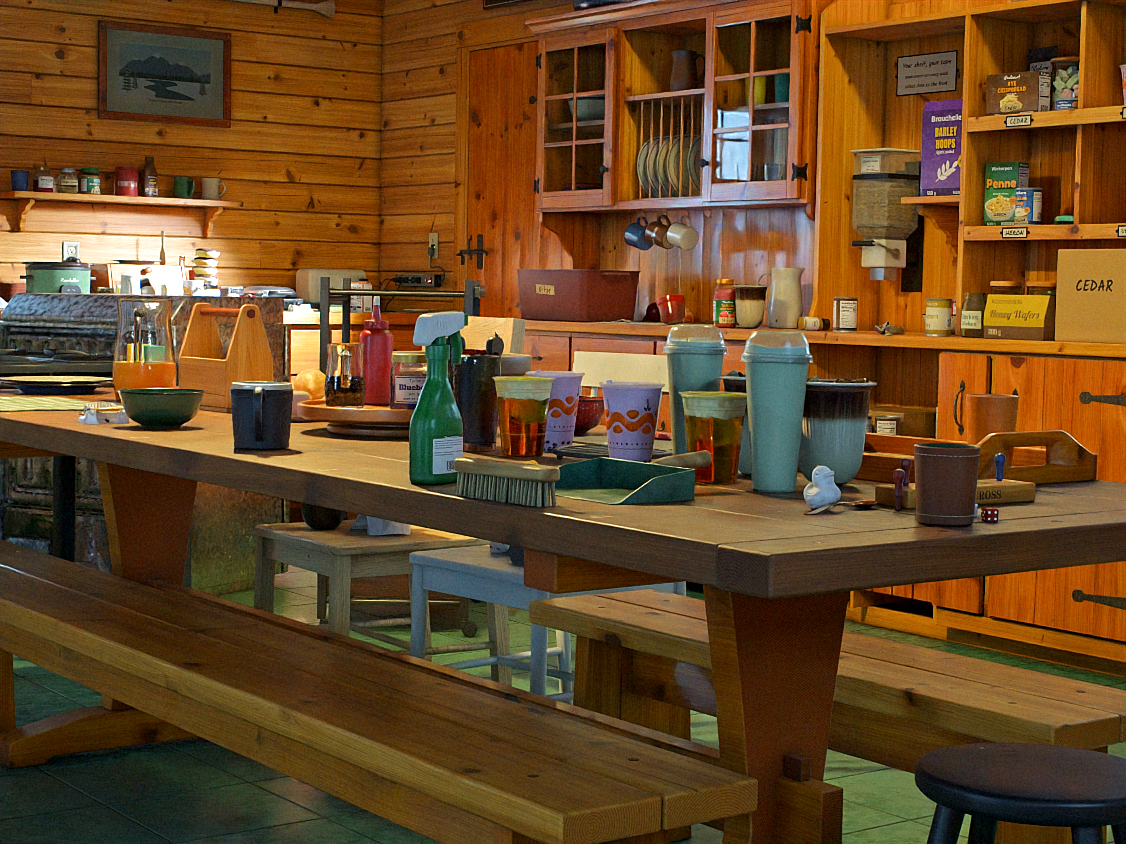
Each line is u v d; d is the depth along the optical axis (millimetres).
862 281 6347
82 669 3471
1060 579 5260
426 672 3282
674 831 3574
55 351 5751
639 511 2255
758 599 2546
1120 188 5512
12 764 4018
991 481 2451
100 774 3988
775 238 6796
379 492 2515
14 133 7908
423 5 8619
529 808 2139
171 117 8290
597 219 7586
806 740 2616
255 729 2939
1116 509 2374
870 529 2125
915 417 6000
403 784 2353
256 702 2656
